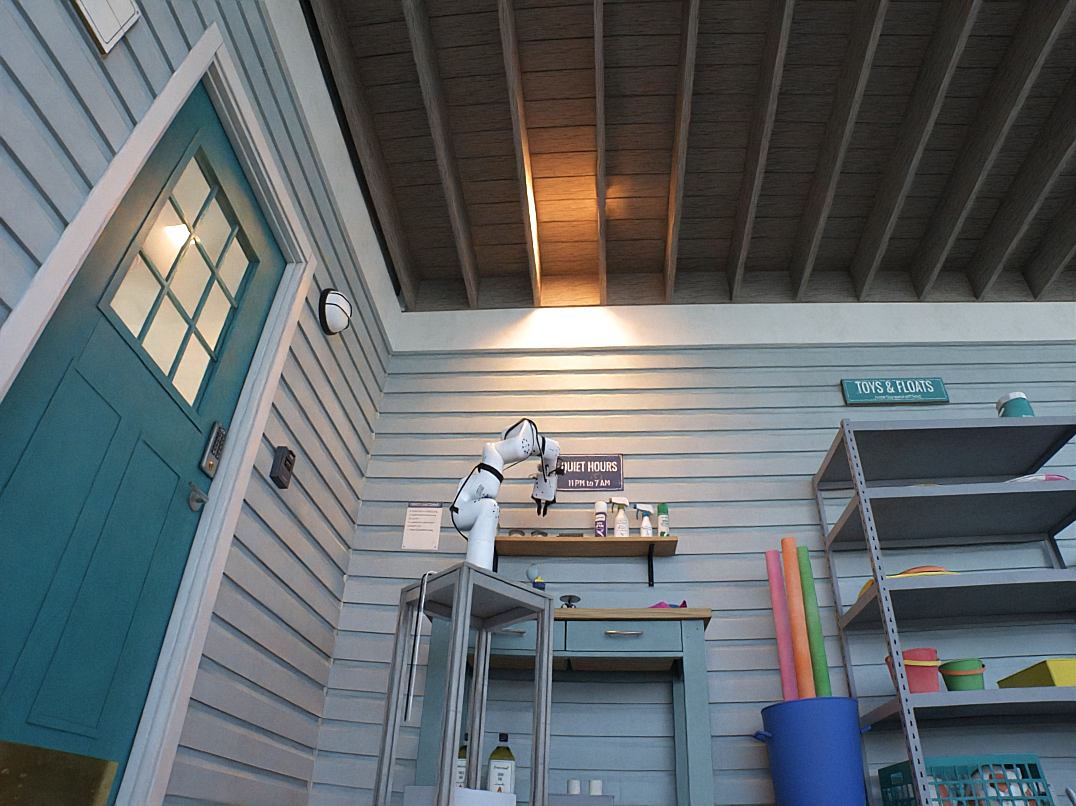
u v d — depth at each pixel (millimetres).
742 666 2612
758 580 2821
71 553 1405
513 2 2642
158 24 1620
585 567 2931
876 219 3304
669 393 3433
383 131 3171
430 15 2696
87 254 1395
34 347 1313
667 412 3373
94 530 1485
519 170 3056
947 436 2661
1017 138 2947
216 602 1911
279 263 2519
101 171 1434
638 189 3393
